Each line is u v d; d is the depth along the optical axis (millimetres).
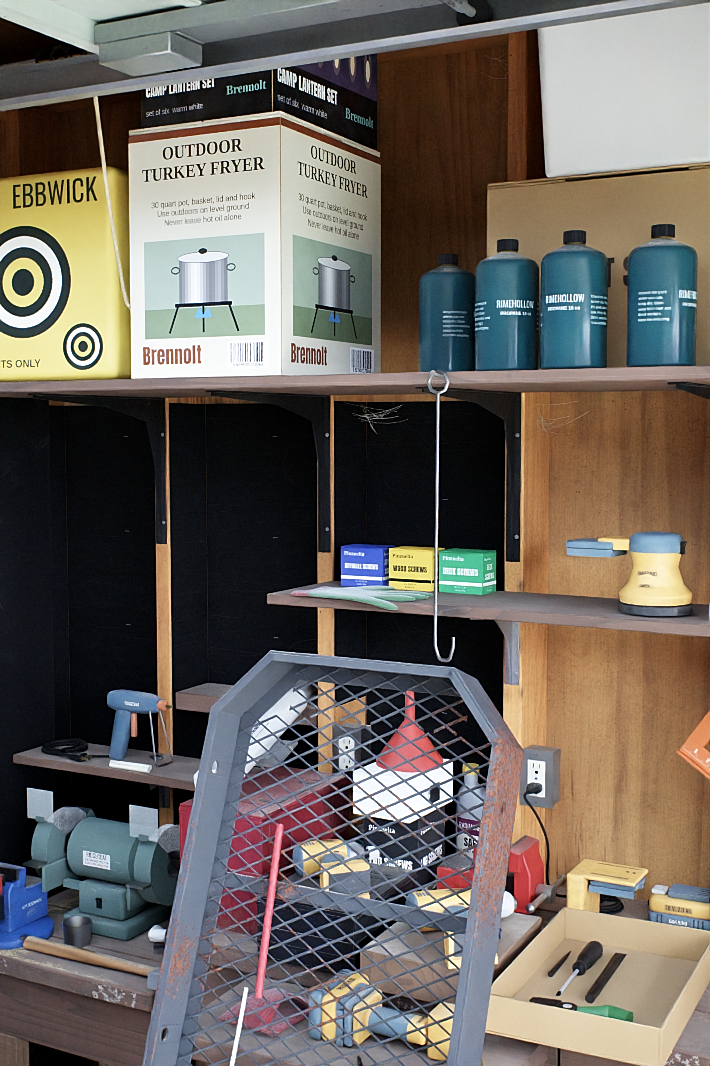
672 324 1838
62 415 3119
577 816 2583
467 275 2155
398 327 2695
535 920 2251
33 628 2936
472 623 2660
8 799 2885
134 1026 2495
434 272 2156
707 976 2134
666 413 2445
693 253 1847
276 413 2846
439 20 1606
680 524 2447
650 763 2505
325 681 2115
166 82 1789
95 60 1856
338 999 1948
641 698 2505
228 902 2368
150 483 3020
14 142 2965
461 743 2690
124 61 1701
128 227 2309
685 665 2460
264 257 2121
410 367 2689
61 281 2325
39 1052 3004
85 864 2734
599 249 2041
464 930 1894
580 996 2088
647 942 2260
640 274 1851
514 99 2397
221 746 2122
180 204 2188
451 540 2669
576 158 2032
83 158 3051
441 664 2699
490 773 1856
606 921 2290
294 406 2526
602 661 2537
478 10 1562
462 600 2336
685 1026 1992
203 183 2165
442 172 2626
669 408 2442
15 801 2905
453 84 2601
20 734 2911
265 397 2434
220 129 2143
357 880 2212
